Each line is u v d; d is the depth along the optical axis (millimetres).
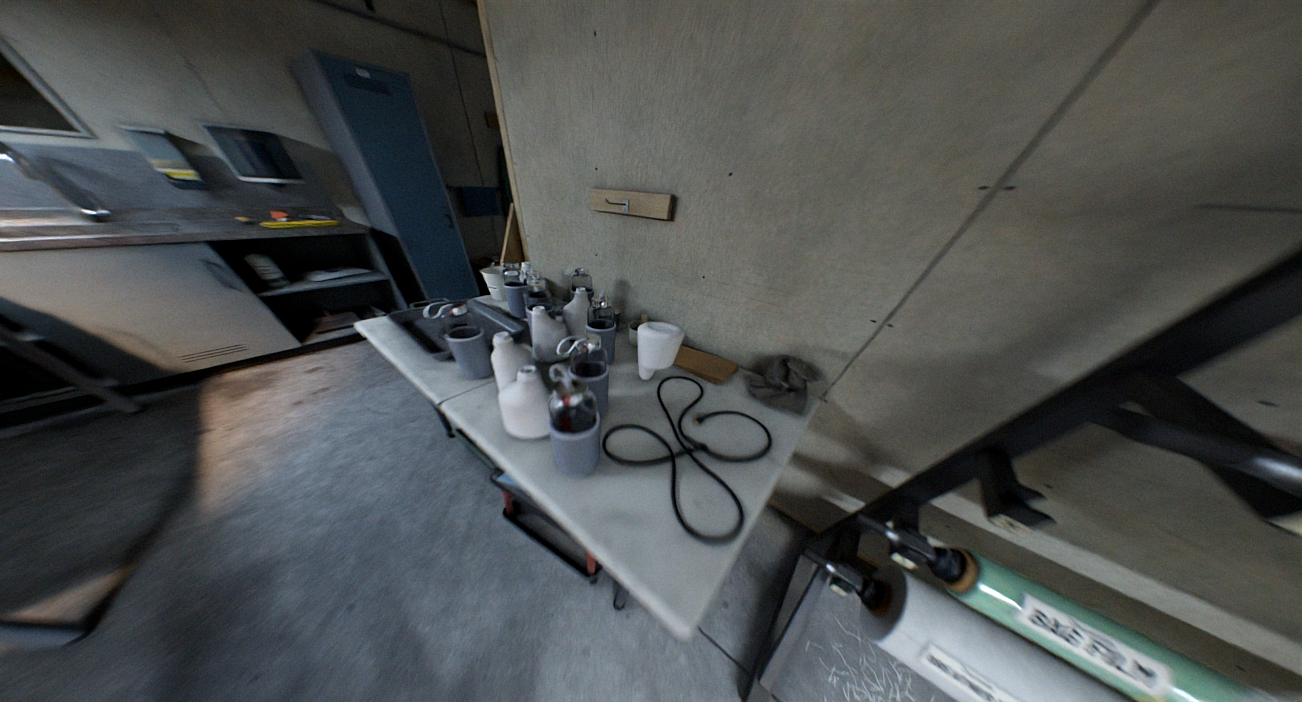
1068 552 596
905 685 717
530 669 703
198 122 1417
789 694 693
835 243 571
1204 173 331
